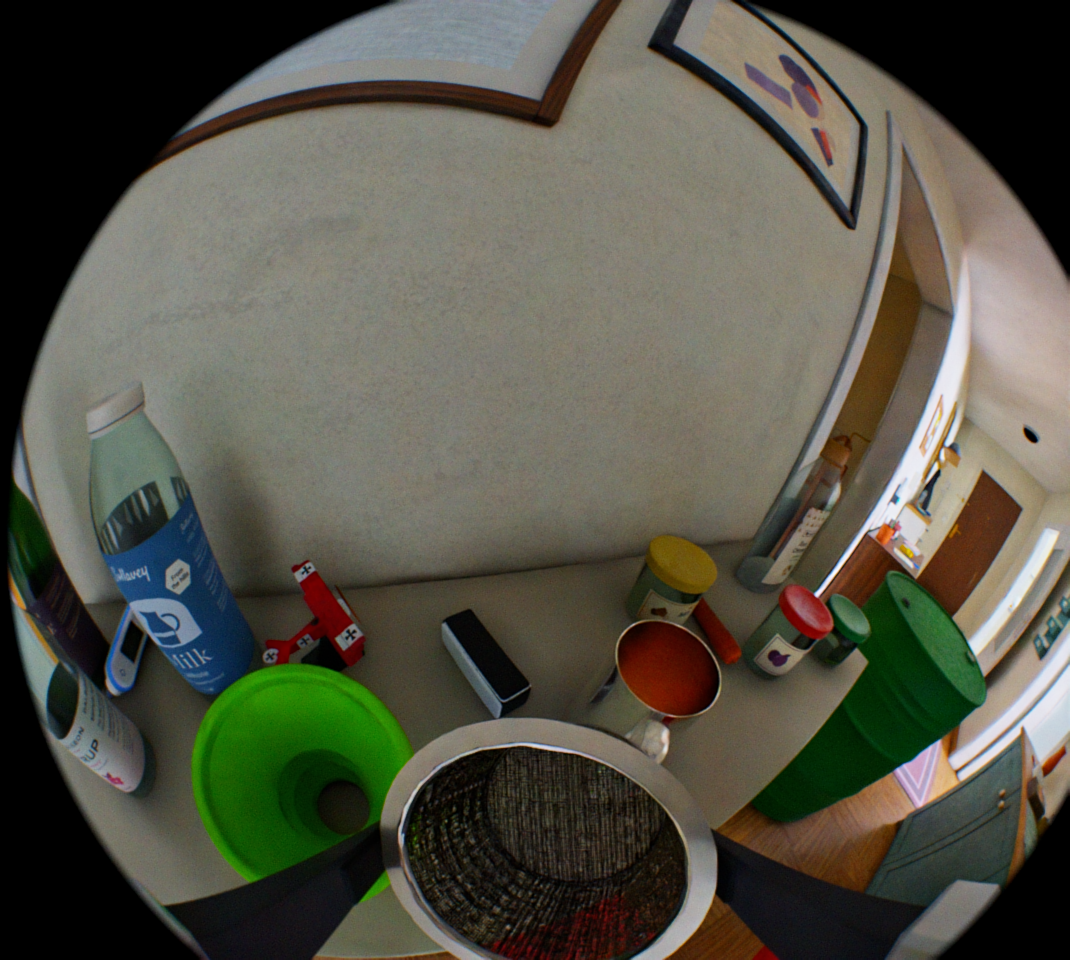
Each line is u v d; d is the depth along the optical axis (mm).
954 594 2639
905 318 1185
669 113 133
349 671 246
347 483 267
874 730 597
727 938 470
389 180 127
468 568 395
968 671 479
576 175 172
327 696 155
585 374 303
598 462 378
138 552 81
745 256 267
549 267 224
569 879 84
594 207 197
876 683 630
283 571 281
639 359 314
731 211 225
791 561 463
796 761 810
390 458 273
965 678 451
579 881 82
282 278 138
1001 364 777
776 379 411
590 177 176
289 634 248
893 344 1337
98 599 123
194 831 66
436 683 267
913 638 548
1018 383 699
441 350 236
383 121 85
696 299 289
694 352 332
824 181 187
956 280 457
